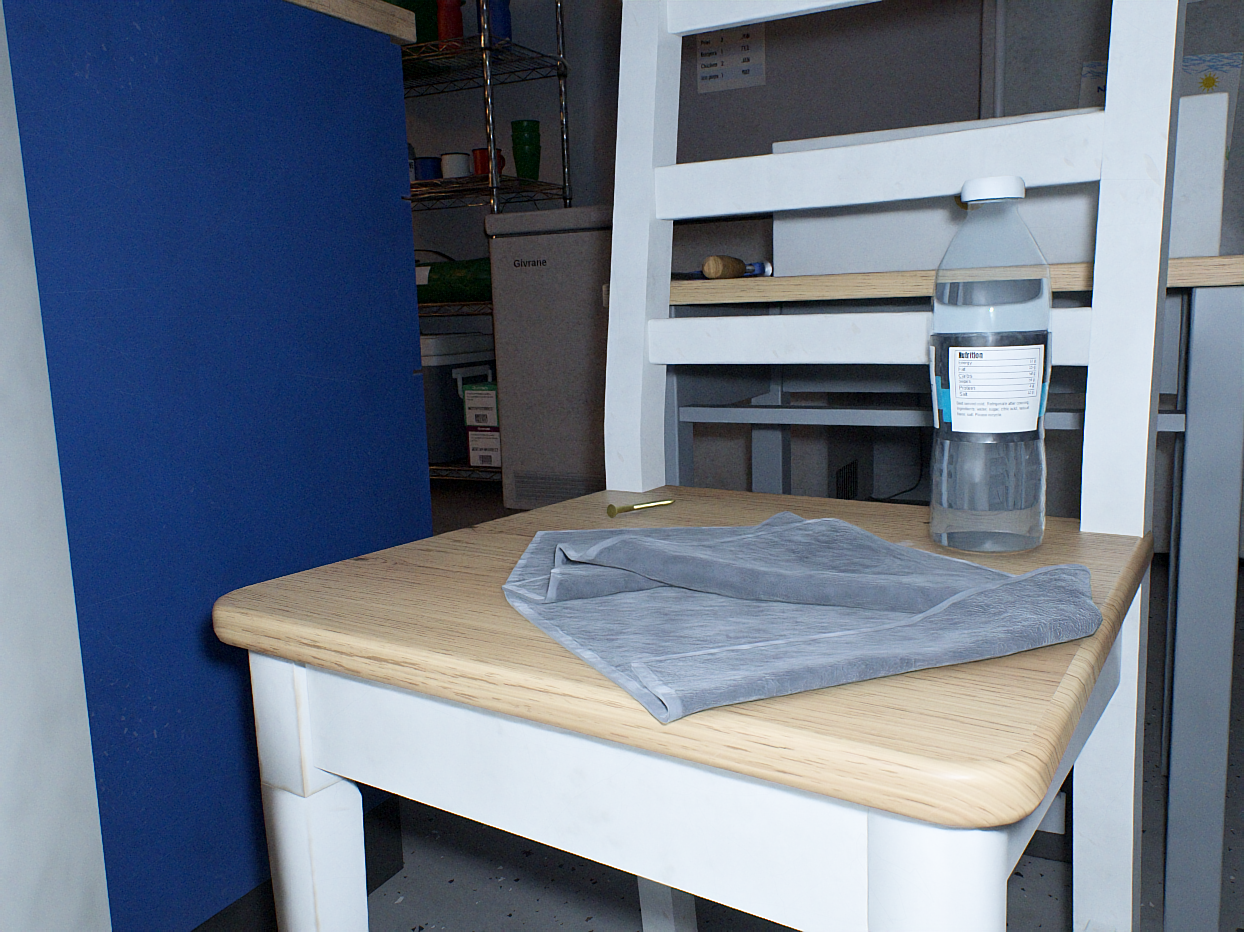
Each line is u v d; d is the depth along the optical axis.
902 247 1.014
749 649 0.431
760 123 3.113
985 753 0.337
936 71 2.875
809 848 0.392
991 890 0.364
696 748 0.381
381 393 1.051
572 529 0.689
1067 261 0.949
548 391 2.817
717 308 1.254
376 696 0.521
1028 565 0.559
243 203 0.884
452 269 3.137
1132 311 0.609
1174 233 0.906
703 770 0.414
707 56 3.153
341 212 0.990
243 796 0.909
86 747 0.482
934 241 1.000
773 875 0.403
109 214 0.772
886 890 0.368
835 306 1.393
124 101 0.780
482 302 3.067
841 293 0.992
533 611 0.502
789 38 3.038
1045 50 2.152
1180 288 1.213
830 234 1.045
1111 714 0.638
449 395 3.308
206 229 0.850
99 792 0.783
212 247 0.856
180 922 0.855
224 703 0.886
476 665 0.442
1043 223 0.953
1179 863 0.965
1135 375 0.608
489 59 2.944
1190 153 0.892
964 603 0.455
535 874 1.117
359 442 1.024
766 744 0.363
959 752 0.338
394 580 0.577
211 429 0.862
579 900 1.066
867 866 0.379
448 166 3.127
